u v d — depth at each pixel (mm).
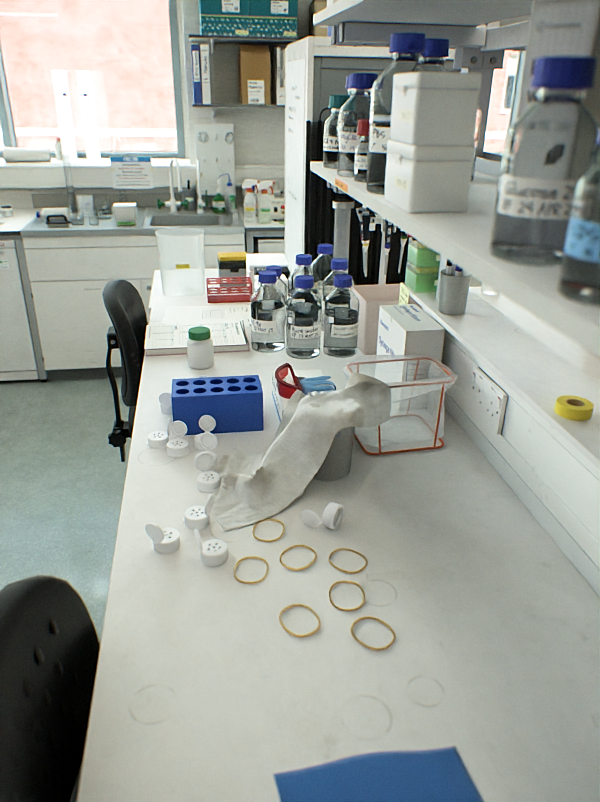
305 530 1141
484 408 1352
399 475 1310
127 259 3619
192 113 4020
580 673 868
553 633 932
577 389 1157
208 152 4039
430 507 1210
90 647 924
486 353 1310
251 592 998
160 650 893
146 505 1202
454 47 1424
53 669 820
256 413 1451
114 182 4061
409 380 1543
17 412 3511
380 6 1065
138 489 1249
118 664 870
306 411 1235
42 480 2910
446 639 919
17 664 740
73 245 3541
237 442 1422
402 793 715
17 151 4020
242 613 958
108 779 725
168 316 2191
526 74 660
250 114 4075
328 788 719
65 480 2913
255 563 1060
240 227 3631
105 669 862
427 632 930
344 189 1189
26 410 3534
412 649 901
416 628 937
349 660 882
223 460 1346
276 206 3810
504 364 1259
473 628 938
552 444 1114
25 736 717
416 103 829
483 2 998
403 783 726
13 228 3509
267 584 1015
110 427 3373
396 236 2517
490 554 1090
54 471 2979
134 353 1871
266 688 839
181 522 1157
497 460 1326
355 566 1057
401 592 1004
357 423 1238
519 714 809
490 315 1535
